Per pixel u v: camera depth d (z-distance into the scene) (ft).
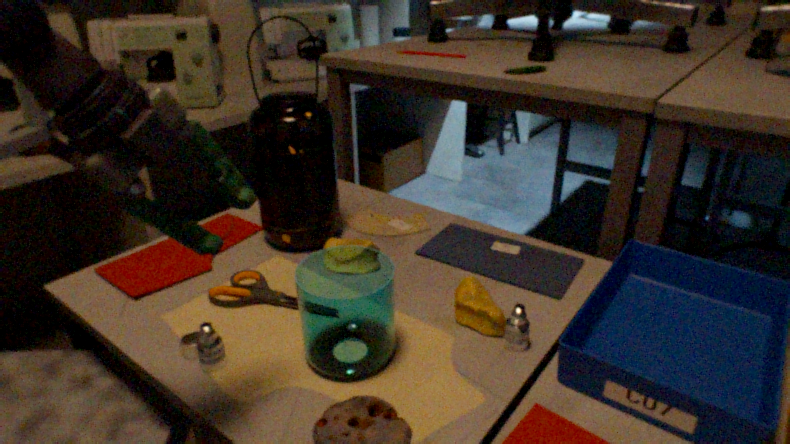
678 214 8.839
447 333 2.253
